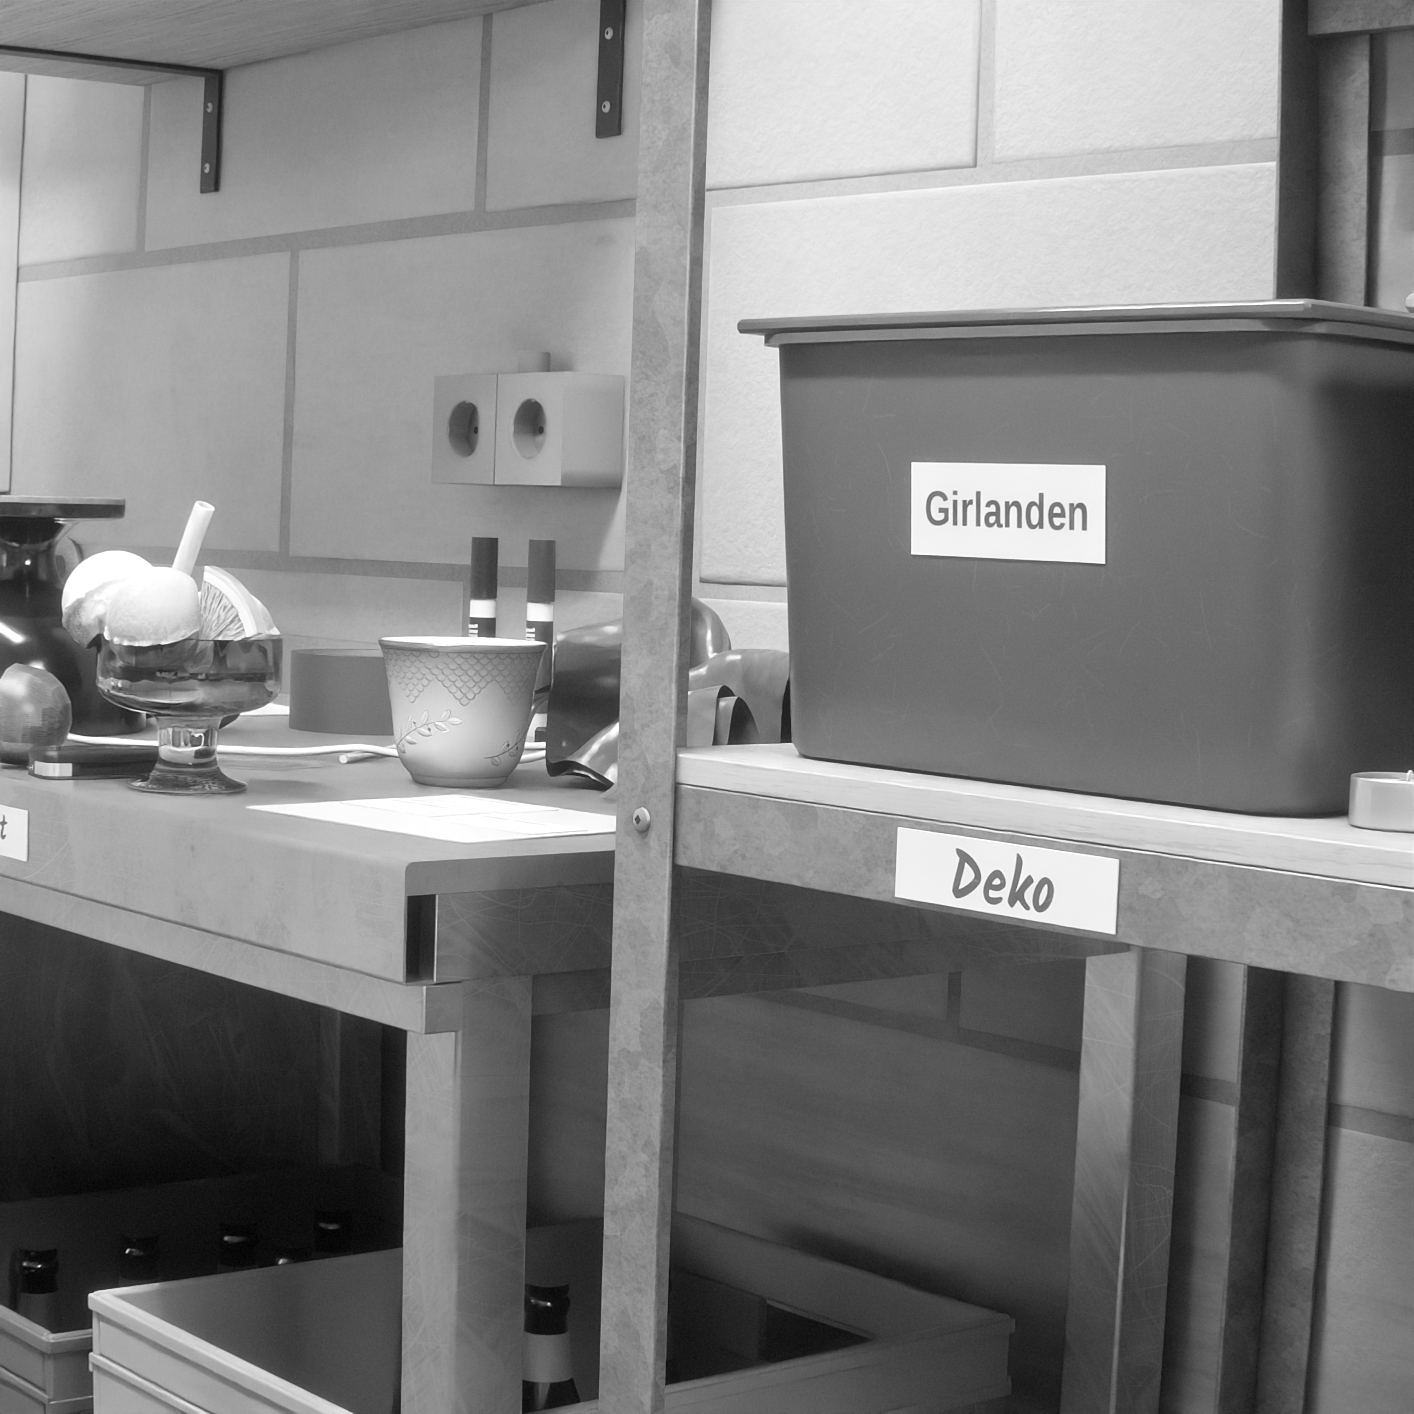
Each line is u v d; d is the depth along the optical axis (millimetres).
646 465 1181
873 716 1134
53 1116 1970
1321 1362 1481
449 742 1509
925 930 1391
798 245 1780
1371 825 956
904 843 1072
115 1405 1514
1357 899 913
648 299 1178
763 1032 1820
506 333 2017
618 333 1920
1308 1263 1477
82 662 1756
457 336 2063
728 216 1830
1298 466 971
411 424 2109
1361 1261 1461
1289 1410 1486
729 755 1177
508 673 1511
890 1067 1731
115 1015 1997
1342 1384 1470
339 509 2186
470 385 1963
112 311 2462
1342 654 991
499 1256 1244
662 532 1173
